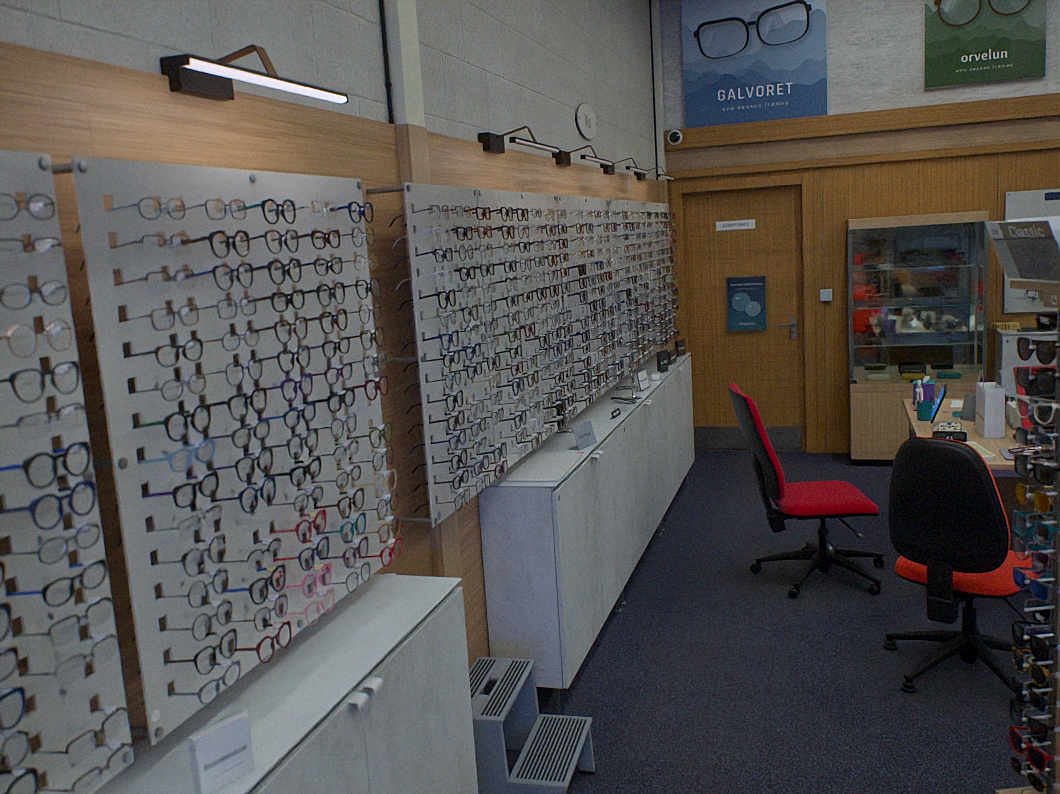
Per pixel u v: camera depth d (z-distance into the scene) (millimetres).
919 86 6955
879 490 6459
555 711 3660
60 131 1648
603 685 3941
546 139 4556
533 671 3298
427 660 2353
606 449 4248
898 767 3222
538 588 3550
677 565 5281
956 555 3530
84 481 1446
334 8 2608
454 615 2523
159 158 1891
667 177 6615
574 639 3684
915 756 3281
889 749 3334
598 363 4749
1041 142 6743
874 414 6986
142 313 1662
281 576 1958
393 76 2907
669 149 7490
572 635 3656
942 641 3917
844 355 7410
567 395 4255
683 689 3863
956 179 6970
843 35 7046
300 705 1915
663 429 5691
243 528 1938
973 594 3580
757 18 7169
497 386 3438
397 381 2915
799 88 7165
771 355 7648
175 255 1748
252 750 1753
